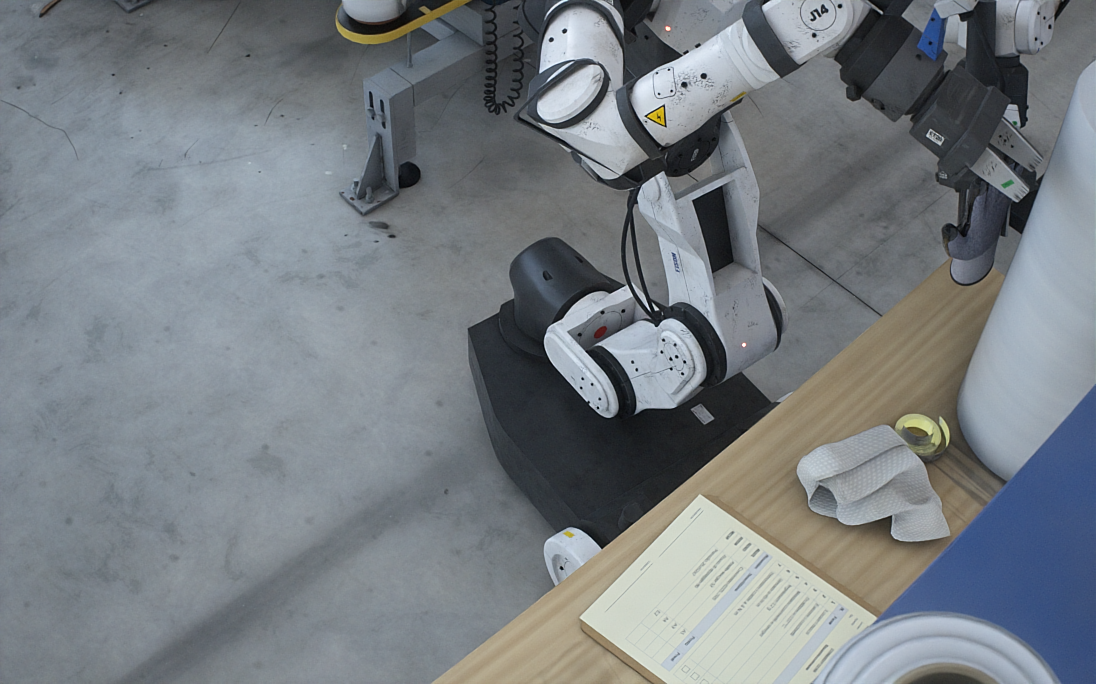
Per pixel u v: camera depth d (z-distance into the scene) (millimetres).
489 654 1355
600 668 1347
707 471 1507
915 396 1581
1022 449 1442
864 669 336
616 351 2303
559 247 2474
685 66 1238
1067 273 1252
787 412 1563
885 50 1161
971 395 1501
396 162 2978
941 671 334
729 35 1204
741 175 1926
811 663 1349
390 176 3020
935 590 465
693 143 1872
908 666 337
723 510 1471
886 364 1613
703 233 1971
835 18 1151
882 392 1585
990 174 1187
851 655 337
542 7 1514
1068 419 516
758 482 1499
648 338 2290
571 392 2492
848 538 1452
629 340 2325
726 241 2003
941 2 1108
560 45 1380
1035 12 1365
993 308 1447
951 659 338
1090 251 1210
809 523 1464
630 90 1266
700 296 1973
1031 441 1424
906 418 1542
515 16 2959
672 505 1478
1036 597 463
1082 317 1265
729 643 1364
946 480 1503
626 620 1381
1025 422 1413
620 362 2306
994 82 1404
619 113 1259
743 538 1447
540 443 2417
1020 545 477
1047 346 1326
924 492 1479
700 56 1231
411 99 2884
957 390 1589
